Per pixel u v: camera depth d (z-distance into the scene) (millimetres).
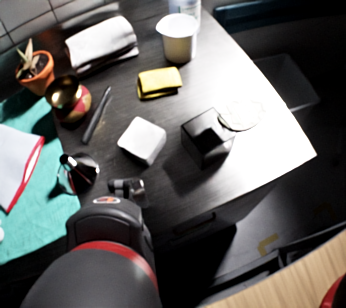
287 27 1097
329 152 1525
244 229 1373
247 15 921
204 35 730
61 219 525
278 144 571
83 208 202
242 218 1227
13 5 539
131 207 225
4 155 557
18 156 557
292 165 548
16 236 510
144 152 538
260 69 1201
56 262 152
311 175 1471
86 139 590
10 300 1048
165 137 579
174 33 679
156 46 719
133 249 198
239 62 678
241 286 1242
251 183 538
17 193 538
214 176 550
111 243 193
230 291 1236
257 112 598
